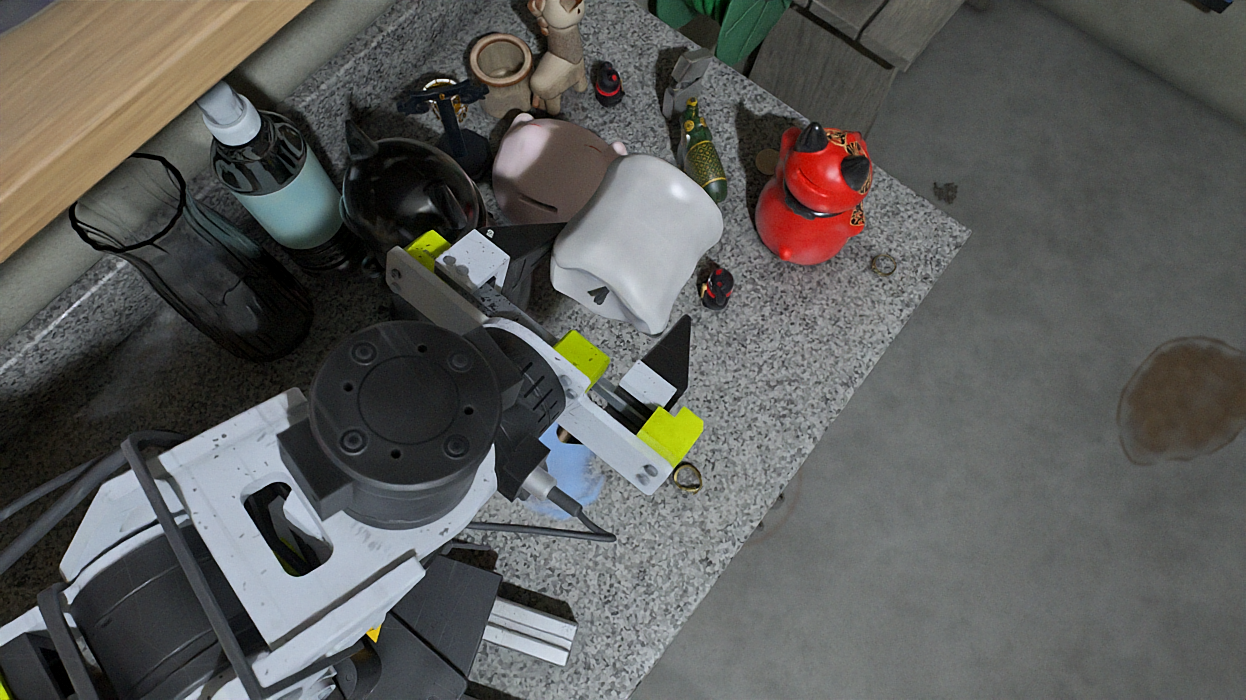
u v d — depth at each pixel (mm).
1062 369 1560
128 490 232
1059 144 1730
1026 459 1498
